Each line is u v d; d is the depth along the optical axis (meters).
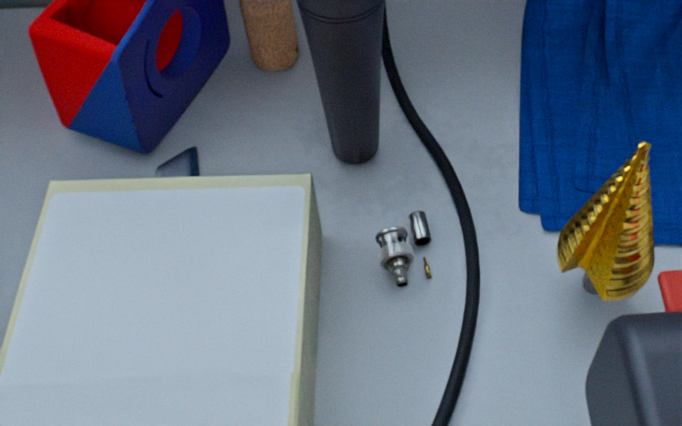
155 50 0.366
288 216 0.319
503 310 0.348
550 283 0.357
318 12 0.304
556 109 0.413
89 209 0.318
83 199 0.321
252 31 0.403
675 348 0.259
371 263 0.360
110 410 0.270
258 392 0.276
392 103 0.416
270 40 0.405
